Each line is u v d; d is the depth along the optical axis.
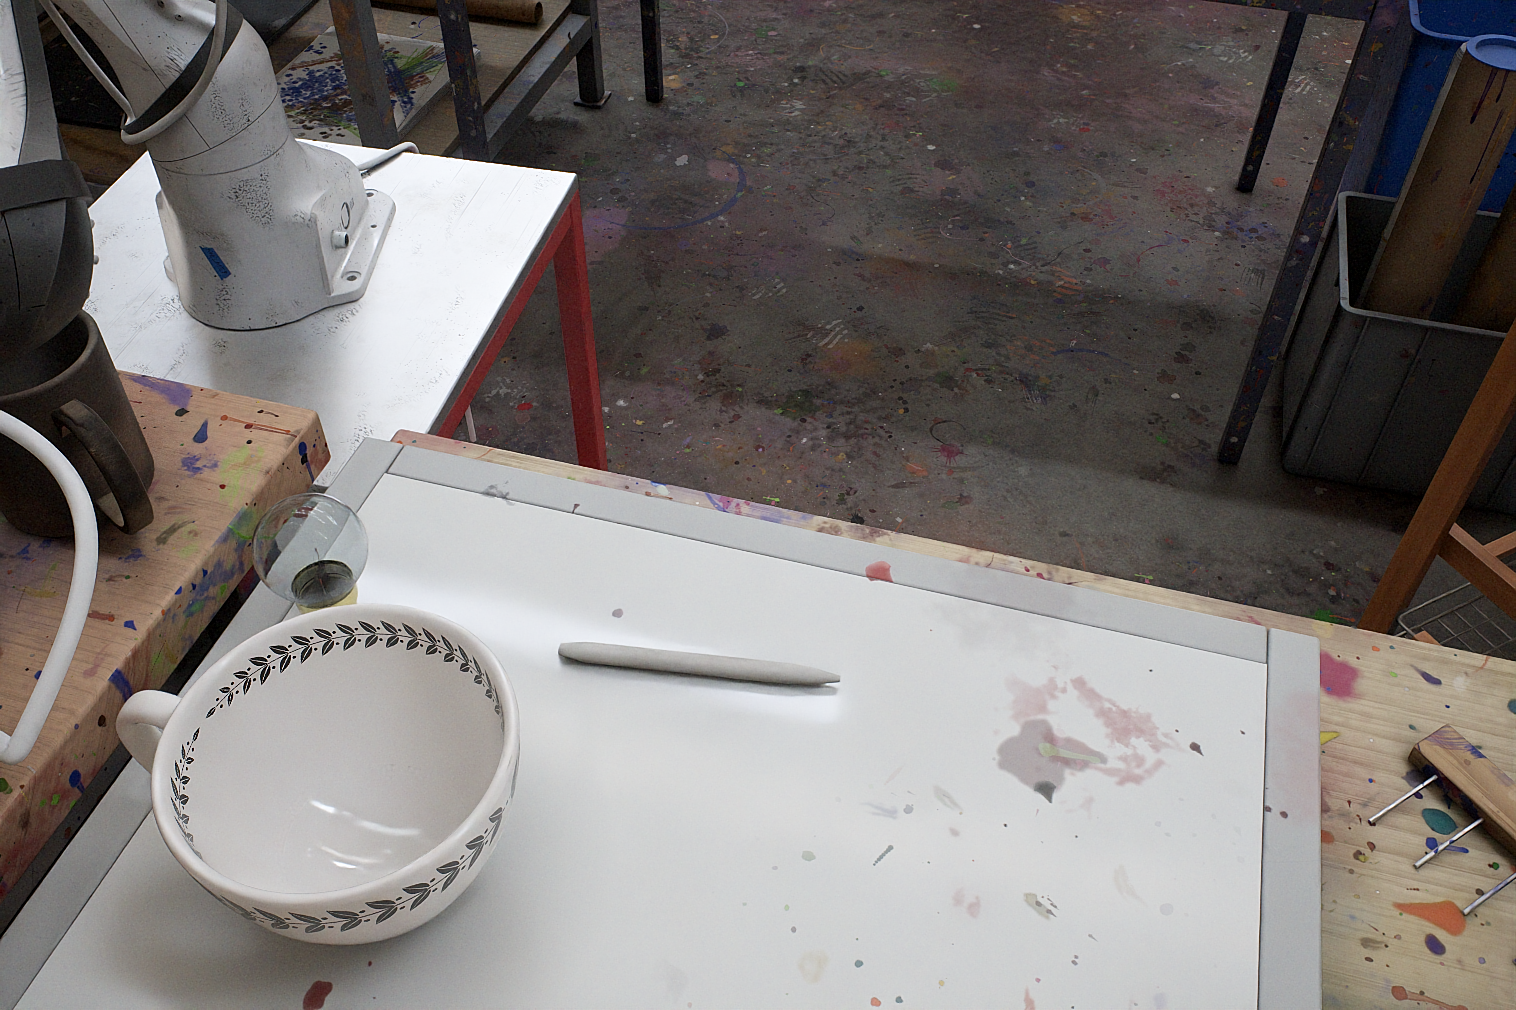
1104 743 0.543
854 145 2.595
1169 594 0.680
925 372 2.120
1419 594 1.798
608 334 2.186
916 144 2.598
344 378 1.092
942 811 0.521
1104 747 0.542
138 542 0.704
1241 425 1.918
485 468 0.655
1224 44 2.885
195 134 1.021
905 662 0.572
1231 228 2.399
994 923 0.489
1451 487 1.455
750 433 2.020
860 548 0.618
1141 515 1.901
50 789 0.617
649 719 0.551
